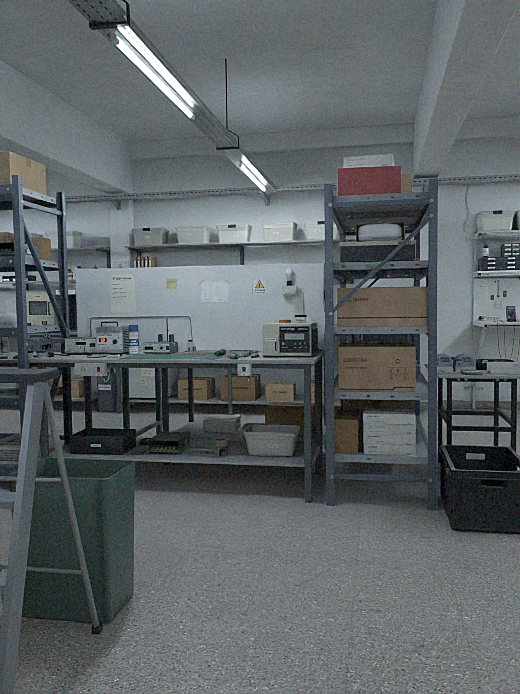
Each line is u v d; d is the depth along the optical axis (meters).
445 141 5.250
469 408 6.953
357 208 4.066
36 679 1.978
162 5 4.071
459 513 3.215
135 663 2.060
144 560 2.898
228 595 2.536
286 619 2.336
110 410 7.061
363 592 2.547
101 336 4.282
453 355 6.965
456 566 2.787
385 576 2.694
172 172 7.443
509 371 3.938
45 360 3.948
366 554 2.934
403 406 4.024
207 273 4.375
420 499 3.749
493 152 6.756
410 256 3.554
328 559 2.882
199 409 7.149
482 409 6.900
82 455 4.043
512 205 6.753
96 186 6.992
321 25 4.392
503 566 2.780
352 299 3.622
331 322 3.594
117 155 7.093
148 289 4.464
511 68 5.244
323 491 3.936
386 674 1.980
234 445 4.277
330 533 3.210
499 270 6.513
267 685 1.931
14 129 5.082
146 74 3.273
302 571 2.755
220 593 2.554
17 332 3.972
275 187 6.891
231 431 4.812
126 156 7.347
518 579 2.648
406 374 3.600
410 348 3.588
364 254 3.601
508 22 3.038
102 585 2.299
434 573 2.717
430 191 3.447
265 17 4.259
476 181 6.526
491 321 6.358
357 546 3.033
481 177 6.489
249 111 6.309
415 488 3.975
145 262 7.261
